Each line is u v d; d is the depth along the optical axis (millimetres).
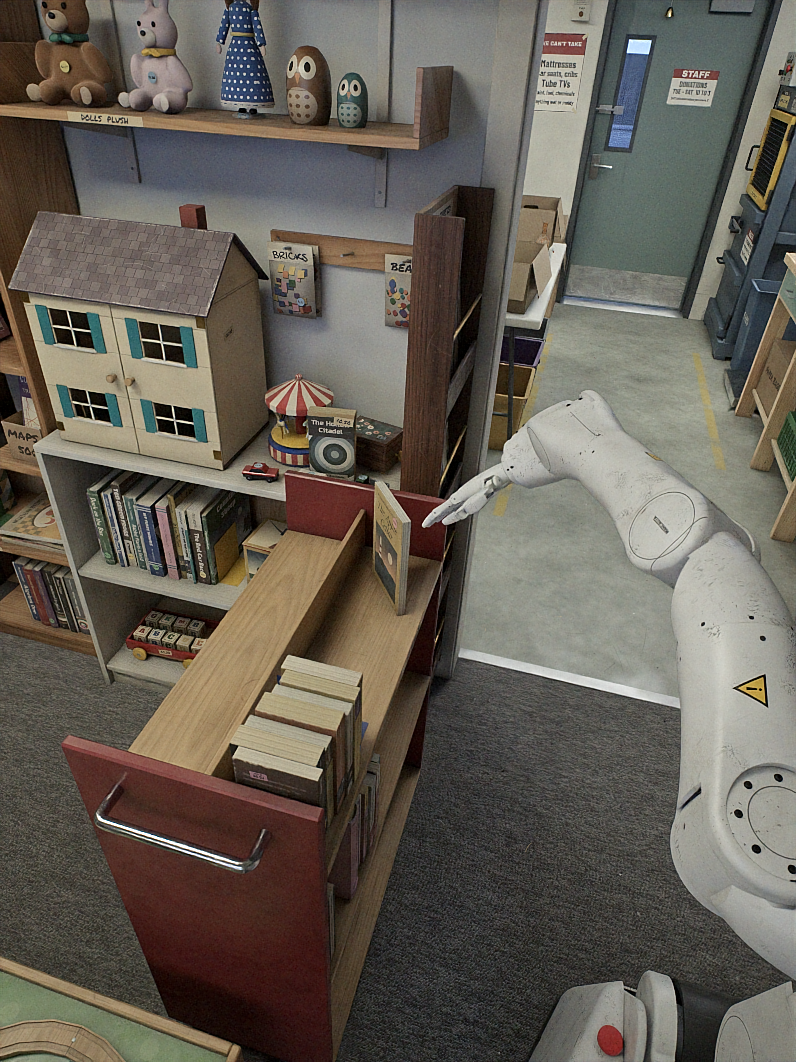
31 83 1409
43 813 1792
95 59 1334
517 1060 1397
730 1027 787
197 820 839
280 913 923
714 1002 1091
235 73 1259
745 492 3271
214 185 1549
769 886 429
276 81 1395
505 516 3018
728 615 528
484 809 1854
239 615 1225
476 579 2653
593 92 4756
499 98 1293
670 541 607
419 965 1534
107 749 824
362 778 971
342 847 1065
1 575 2369
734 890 453
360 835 1161
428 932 1592
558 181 5130
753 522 3061
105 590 2024
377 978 1509
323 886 851
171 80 1316
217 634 1184
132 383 1495
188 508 1720
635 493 679
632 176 5112
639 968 1548
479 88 1305
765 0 4374
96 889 1640
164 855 921
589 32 4588
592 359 4604
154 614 2188
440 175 1408
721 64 4610
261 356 1663
